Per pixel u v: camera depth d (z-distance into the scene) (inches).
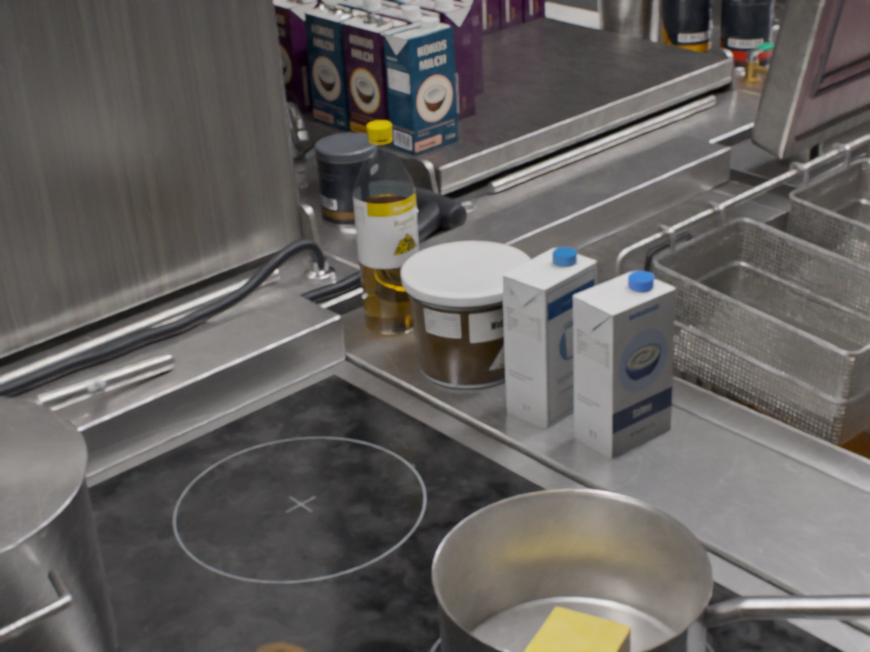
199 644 53.51
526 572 53.63
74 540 48.05
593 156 96.89
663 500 60.29
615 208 84.49
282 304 73.66
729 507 59.59
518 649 51.96
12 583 45.54
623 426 63.03
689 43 113.14
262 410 68.75
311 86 97.42
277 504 61.53
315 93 97.34
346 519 60.26
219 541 59.32
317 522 60.18
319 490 62.33
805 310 75.10
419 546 58.28
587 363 62.52
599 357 61.67
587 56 108.69
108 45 72.60
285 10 96.66
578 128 96.92
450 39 90.12
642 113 101.09
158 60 74.80
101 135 73.79
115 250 76.32
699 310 67.87
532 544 53.12
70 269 74.80
